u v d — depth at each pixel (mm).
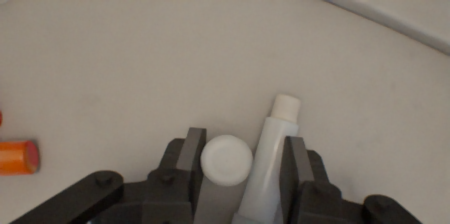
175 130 186
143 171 185
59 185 185
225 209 182
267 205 165
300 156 141
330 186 118
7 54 192
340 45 188
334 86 186
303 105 186
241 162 135
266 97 186
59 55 191
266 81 187
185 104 187
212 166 135
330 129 184
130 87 188
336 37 188
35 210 97
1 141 188
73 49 191
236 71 188
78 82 189
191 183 129
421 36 179
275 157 166
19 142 174
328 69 187
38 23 193
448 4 174
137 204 114
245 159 135
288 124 168
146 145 186
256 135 185
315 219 96
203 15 191
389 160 182
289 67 187
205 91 187
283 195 147
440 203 179
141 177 184
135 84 188
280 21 189
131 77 189
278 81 187
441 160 181
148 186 114
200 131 155
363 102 185
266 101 186
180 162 131
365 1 175
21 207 184
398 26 180
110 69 189
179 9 191
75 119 188
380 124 184
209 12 191
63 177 185
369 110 185
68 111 188
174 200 109
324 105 185
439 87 185
